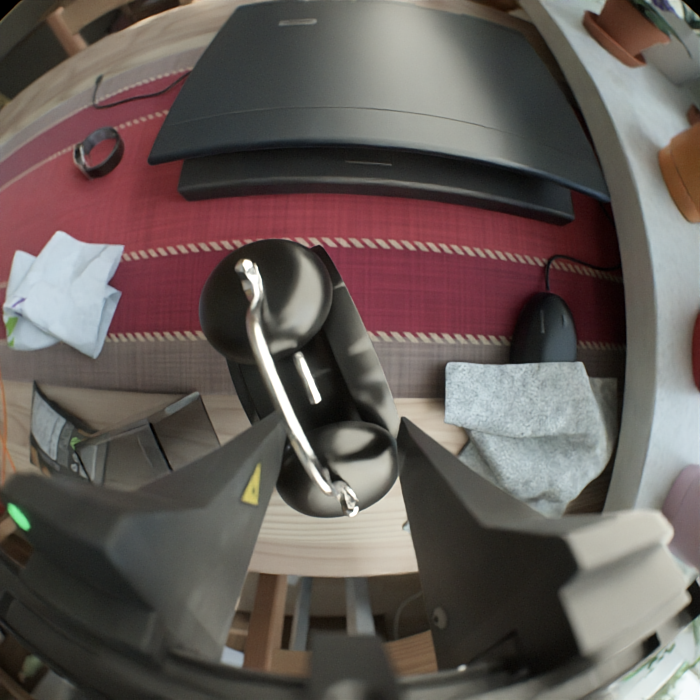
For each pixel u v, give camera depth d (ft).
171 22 0.643
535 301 0.720
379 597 3.408
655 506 0.561
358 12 0.553
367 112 0.498
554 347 0.664
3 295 0.681
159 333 0.729
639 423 0.587
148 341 0.728
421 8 0.587
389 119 0.498
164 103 0.683
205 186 0.634
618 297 0.785
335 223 0.737
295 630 2.023
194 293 0.730
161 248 0.718
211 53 0.512
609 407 0.753
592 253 0.773
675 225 0.519
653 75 0.490
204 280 0.729
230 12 0.661
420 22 0.557
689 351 0.540
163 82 0.674
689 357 0.541
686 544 0.403
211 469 0.198
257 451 0.238
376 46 0.529
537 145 0.514
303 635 1.991
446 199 0.701
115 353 0.723
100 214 0.698
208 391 0.736
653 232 0.515
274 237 0.732
